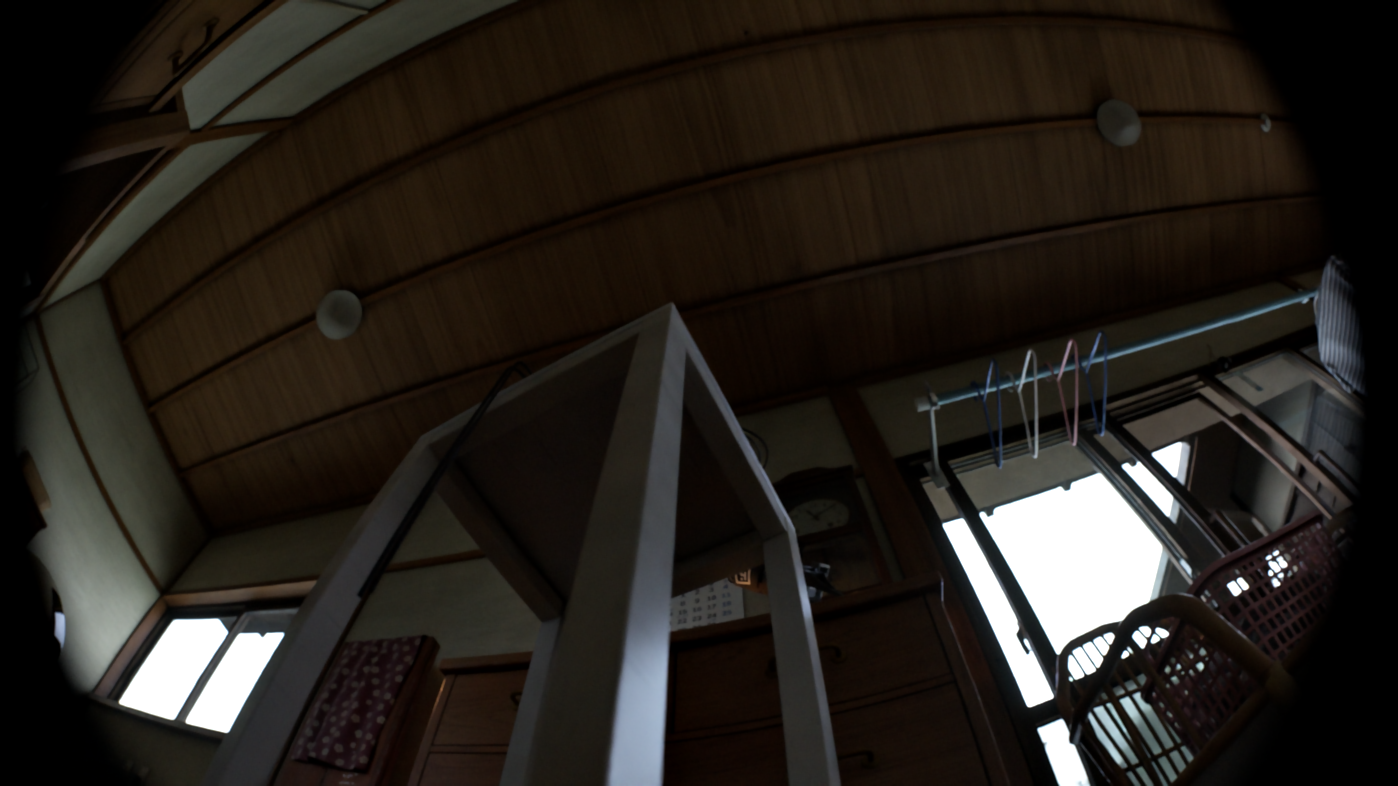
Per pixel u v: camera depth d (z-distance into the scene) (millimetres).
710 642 886
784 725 515
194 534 2944
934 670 713
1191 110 1931
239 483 2930
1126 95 1964
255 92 1500
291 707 371
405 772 1296
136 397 2626
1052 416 1917
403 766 1316
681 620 1632
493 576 2052
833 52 2031
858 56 2030
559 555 835
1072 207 2227
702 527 809
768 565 729
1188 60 1811
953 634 756
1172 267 2295
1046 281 2379
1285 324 1822
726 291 2456
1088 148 2104
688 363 676
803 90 2105
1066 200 2216
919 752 610
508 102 2130
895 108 2113
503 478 784
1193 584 564
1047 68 1968
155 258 2335
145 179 1519
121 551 2261
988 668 1165
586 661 245
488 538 784
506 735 798
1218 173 2046
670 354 569
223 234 2311
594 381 687
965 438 2008
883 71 2050
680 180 2271
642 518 329
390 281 2442
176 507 2835
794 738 497
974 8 1890
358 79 2010
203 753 1363
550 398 697
